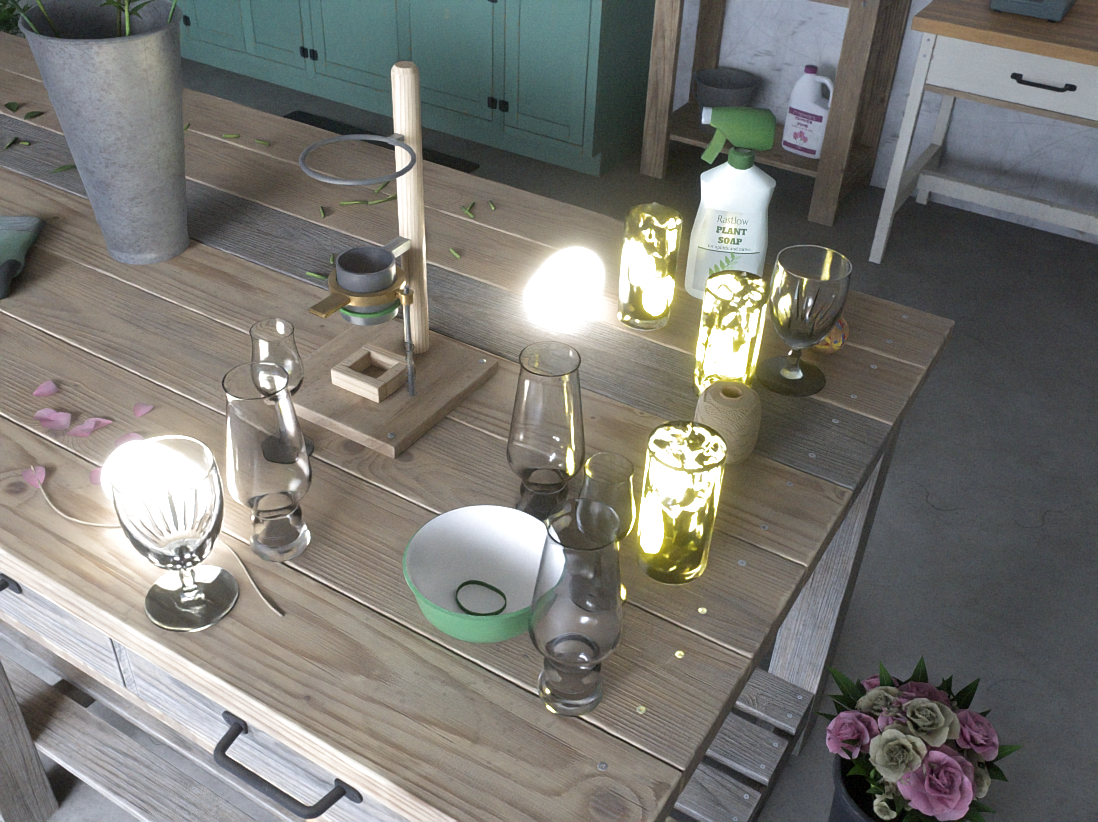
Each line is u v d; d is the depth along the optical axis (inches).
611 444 49.19
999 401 114.56
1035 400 114.94
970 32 117.48
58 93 54.11
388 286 47.48
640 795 34.74
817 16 148.87
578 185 153.32
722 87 155.47
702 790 67.48
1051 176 143.18
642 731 36.72
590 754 35.91
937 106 146.42
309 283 59.79
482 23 149.83
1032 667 85.57
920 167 140.81
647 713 37.32
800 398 52.59
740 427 46.46
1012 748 58.62
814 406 52.10
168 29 53.85
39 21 55.62
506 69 151.53
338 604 40.83
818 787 76.13
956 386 116.52
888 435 50.96
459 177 71.24
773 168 160.37
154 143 56.58
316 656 38.80
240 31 174.90
